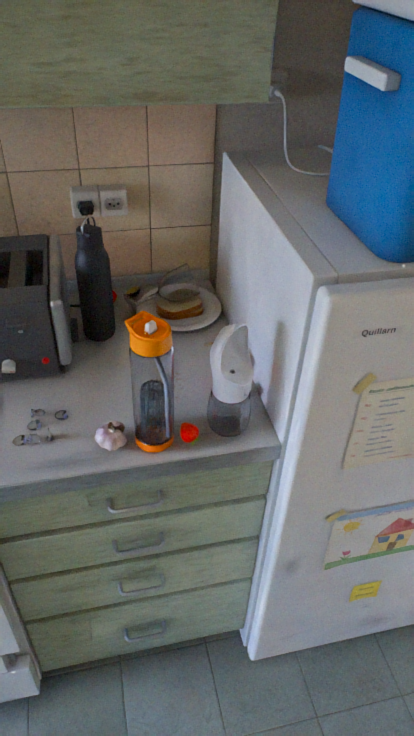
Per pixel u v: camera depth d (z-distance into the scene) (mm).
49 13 728
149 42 775
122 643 1411
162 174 1244
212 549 1218
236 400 945
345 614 1431
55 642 1328
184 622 1414
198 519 1131
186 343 1229
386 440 973
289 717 1457
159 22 762
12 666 1280
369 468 1022
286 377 938
